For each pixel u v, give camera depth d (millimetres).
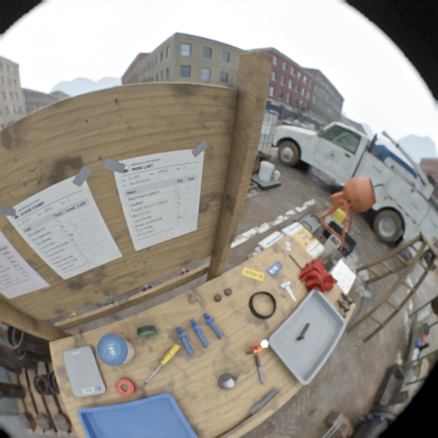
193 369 476
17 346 393
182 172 372
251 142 330
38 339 584
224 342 556
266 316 610
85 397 318
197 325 582
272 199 2871
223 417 324
